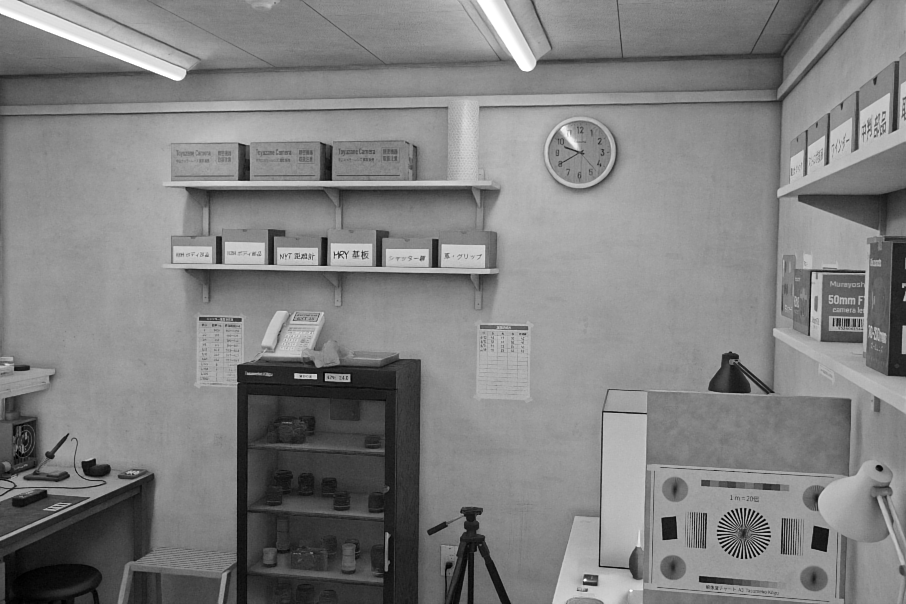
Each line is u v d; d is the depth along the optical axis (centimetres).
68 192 397.5
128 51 320.4
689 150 345.6
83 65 376.2
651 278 350.3
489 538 367.0
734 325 345.0
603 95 349.1
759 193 341.3
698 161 345.2
